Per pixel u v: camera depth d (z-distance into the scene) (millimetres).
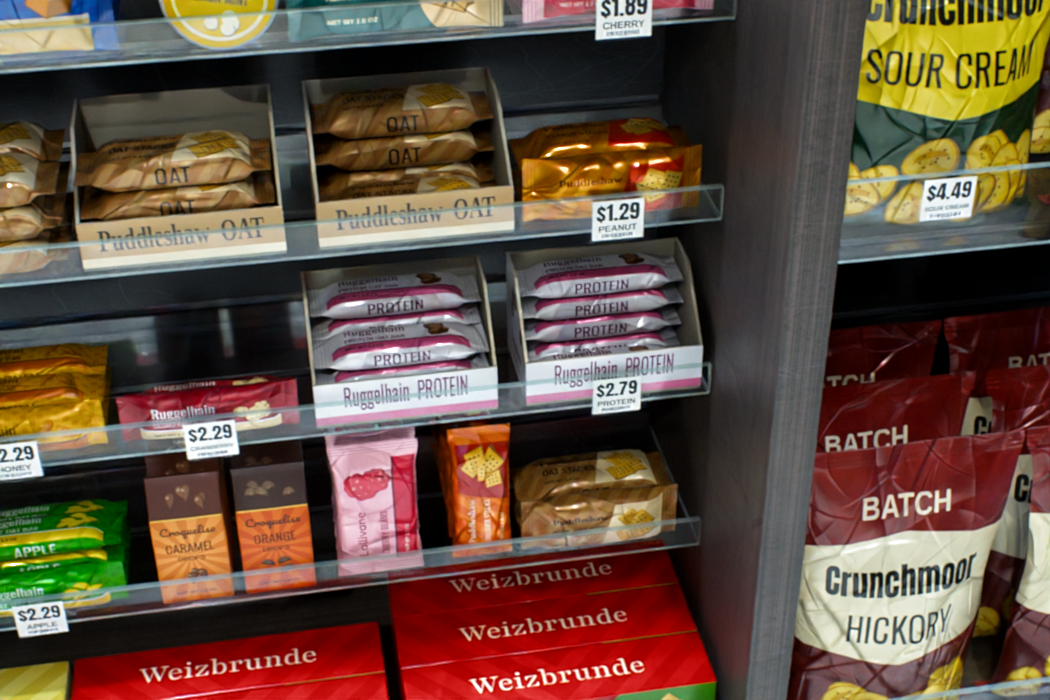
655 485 1277
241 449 1219
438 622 1319
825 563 1202
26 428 1125
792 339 1023
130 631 1420
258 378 1192
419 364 1169
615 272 1202
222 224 1065
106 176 1036
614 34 1030
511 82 1234
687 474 1314
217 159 1046
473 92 1154
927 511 1195
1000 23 1013
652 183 1106
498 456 1214
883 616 1217
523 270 1222
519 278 1212
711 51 1112
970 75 1020
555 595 1346
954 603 1232
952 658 1267
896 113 1040
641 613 1327
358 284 1186
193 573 1222
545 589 1353
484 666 1275
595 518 1264
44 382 1154
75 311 1276
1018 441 1192
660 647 1292
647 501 1267
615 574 1368
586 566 1377
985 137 1055
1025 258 1417
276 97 1206
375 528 1230
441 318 1192
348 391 1157
